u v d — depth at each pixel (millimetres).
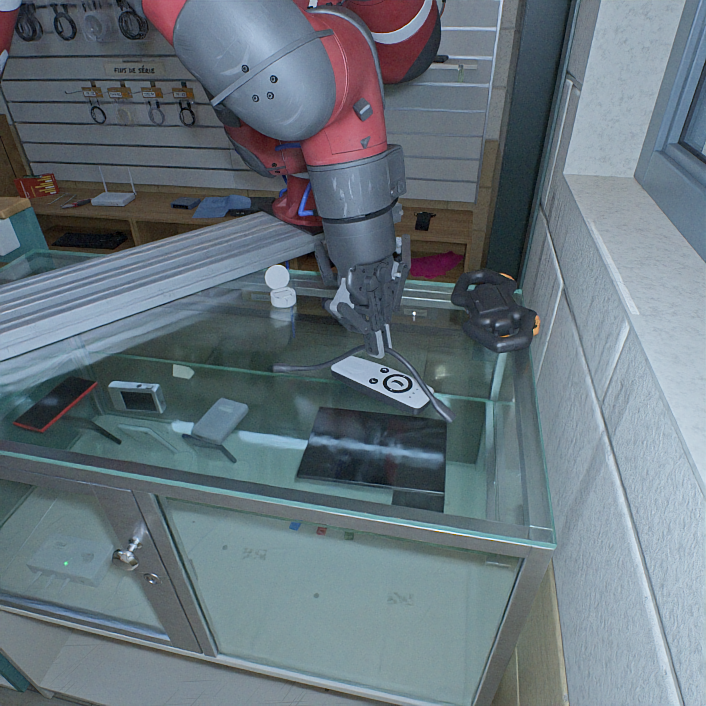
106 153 2559
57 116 2493
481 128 2138
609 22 610
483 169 2254
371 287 538
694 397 321
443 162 2252
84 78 2353
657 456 326
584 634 425
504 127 1930
